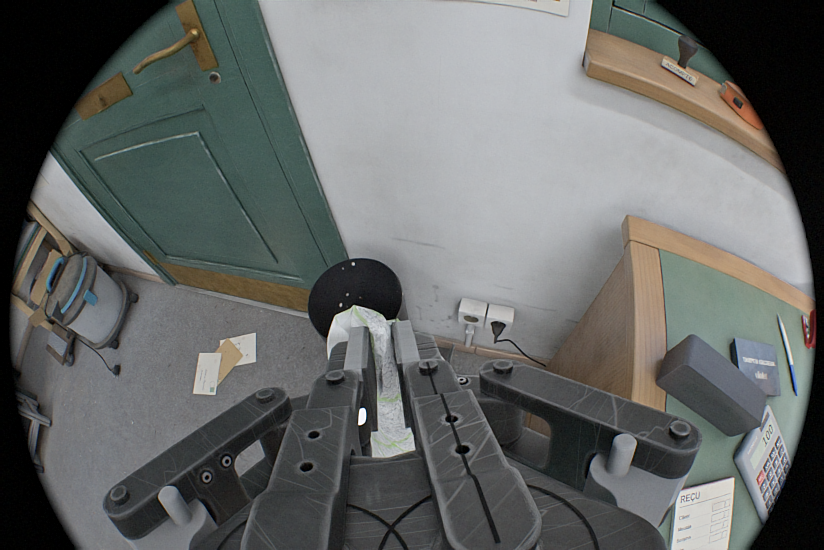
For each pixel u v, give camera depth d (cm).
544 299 79.2
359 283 87.2
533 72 33.8
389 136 49.8
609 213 50.4
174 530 5.2
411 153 52.1
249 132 53.6
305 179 61.3
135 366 126.2
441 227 67.1
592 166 43.7
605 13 29.1
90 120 48.9
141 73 38.8
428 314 102.5
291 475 5.4
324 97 44.7
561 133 40.7
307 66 39.6
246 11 29.3
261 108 47.8
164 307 137.1
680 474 5.2
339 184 62.6
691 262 40.2
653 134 34.4
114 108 46.5
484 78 36.8
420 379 9.0
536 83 35.1
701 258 40.3
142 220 93.7
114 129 52.9
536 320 88.8
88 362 129.8
